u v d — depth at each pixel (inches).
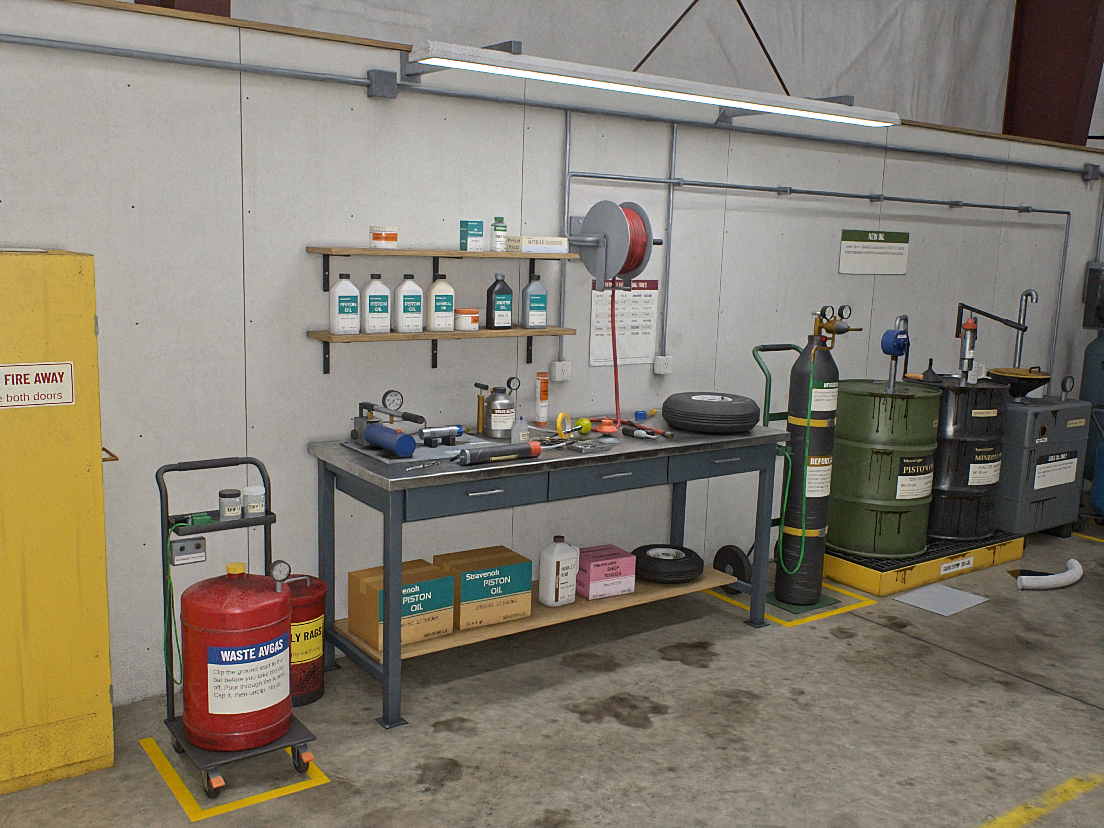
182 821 122.41
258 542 159.16
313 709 151.97
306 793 129.40
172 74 141.32
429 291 163.27
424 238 167.43
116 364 143.04
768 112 191.31
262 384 155.56
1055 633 192.71
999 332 267.88
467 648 176.20
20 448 120.95
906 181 236.20
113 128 138.09
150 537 149.51
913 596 209.93
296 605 149.53
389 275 164.86
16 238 133.49
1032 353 278.65
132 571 148.78
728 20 240.08
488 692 159.62
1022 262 268.94
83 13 133.87
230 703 128.10
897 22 275.09
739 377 214.79
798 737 148.60
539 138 177.16
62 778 130.50
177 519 131.98
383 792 130.25
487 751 141.46
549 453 159.74
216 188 147.13
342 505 166.46
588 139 183.12
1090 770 142.06
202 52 143.13
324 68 153.42
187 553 134.13
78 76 134.69
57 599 126.00
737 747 145.04
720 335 209.68
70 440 124.00
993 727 153.85
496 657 172.89
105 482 144.67
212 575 155.79
